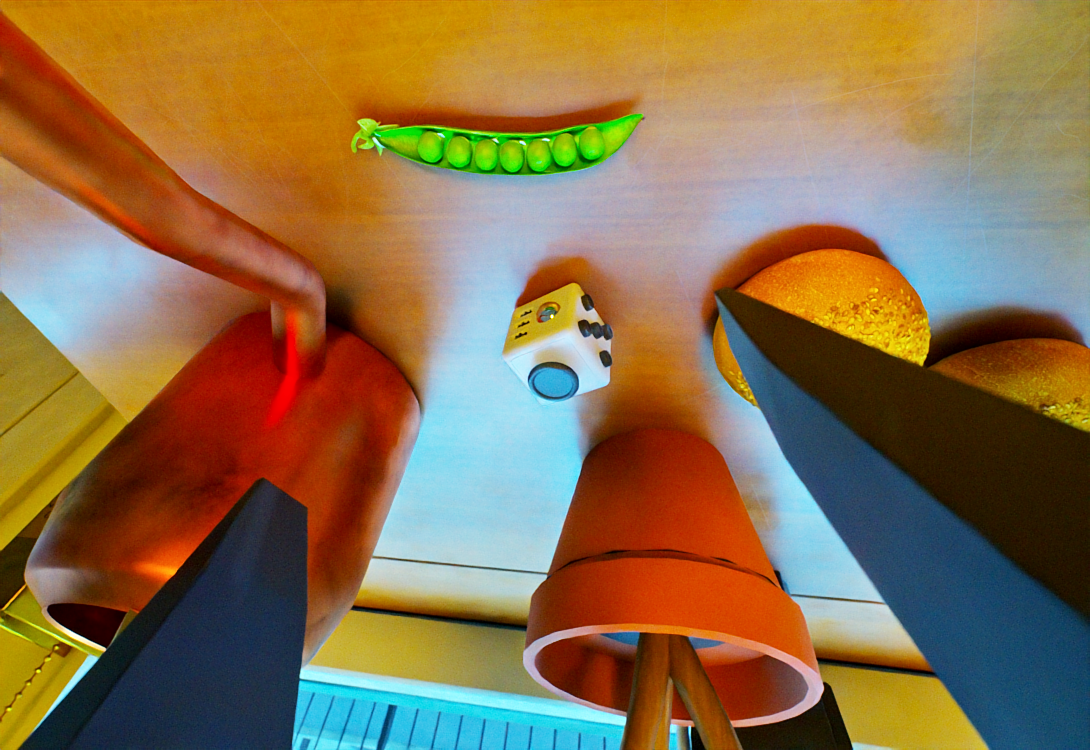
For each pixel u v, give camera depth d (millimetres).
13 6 165
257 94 173
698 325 211
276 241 135
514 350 192
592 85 156
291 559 76
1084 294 177
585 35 147
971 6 130
